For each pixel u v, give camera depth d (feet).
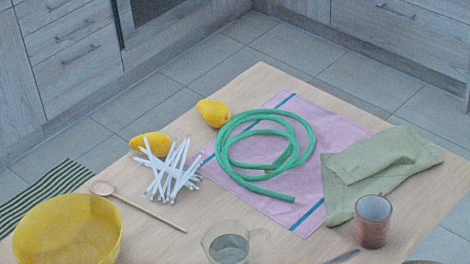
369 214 5.424
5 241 5.593
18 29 9.546
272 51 12.451
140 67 11.889
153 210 5.746
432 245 9.093
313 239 5.427
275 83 6.885
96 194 5.917
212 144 6.285
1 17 9.276
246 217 5.632
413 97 11.300
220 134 6.257
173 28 11.767
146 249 5.450
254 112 6.486
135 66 11.479
